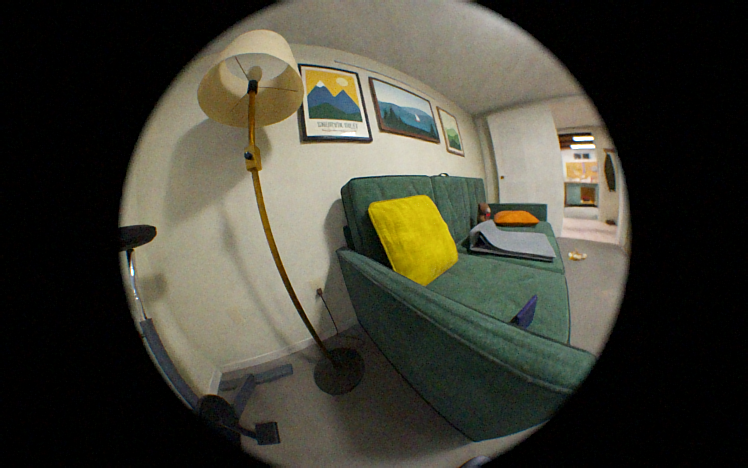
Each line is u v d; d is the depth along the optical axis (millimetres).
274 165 534
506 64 457
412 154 968
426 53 591
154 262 213
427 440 174
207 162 354
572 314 319
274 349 585
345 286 801
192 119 239
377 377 484
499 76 649
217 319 419
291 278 635
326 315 752
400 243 494
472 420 123
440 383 208
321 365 552
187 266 341
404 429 236
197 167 329
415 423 252
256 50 108
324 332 744
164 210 249
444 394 202
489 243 658
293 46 375
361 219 577
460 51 500
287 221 603
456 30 301
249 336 511
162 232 249
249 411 225
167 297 250
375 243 611
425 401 304
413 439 190
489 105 1215
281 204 579
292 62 208
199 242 379
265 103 377
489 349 118
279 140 522
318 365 553
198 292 371
